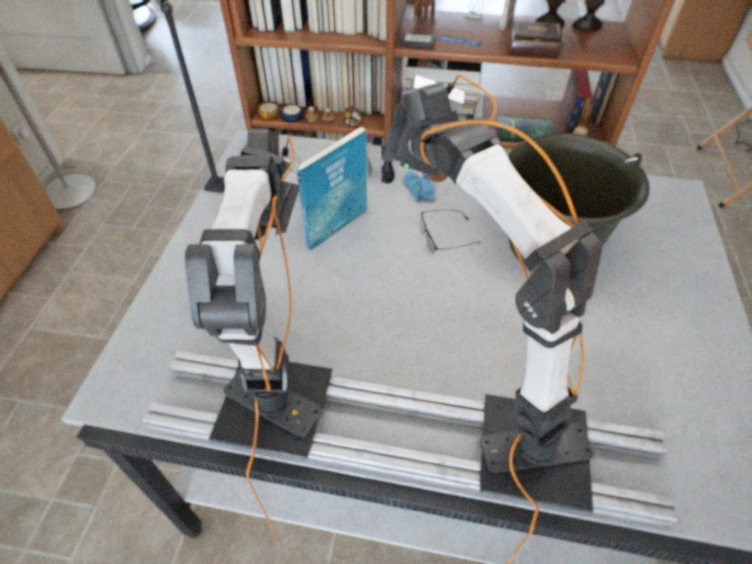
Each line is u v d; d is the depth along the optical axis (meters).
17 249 2.394
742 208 2.787
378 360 1.178
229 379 1.119
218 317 0.722
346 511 1.586
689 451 1.039
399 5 1.798
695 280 1.322
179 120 3.350
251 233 0.733
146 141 3.206
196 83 3.638
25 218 2.418
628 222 1.458
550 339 0.762
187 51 3.934
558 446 0.937
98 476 1.897
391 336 1.219
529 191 0.729
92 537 1.765
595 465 1.022
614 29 1.866
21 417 2.046
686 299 1.283
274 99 2.160
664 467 1.019
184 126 3.306
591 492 0.944
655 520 0.941
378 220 1.469
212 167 1.510
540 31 1.707
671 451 1.039
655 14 1.606
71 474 1.902
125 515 1.810
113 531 1.777
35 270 2.537
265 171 0.837
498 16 1.939
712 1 3.502
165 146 3.172
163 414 1.061
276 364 0.925
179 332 1.230
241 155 0.872
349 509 1.589
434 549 1.517
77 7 3.397
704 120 3.312
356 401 1.084
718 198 2.839
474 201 1.518
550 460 0.963
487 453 0.981
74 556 1.728
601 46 1.786
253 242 0.738
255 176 0.824
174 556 1.727
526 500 0.940
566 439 0.998
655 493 0.988
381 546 1.742
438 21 1.916
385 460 0.990
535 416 0.882
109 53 3.598
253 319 0.722
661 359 1.175
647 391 1.124
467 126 0.773
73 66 3.710
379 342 1.209
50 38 3.571
